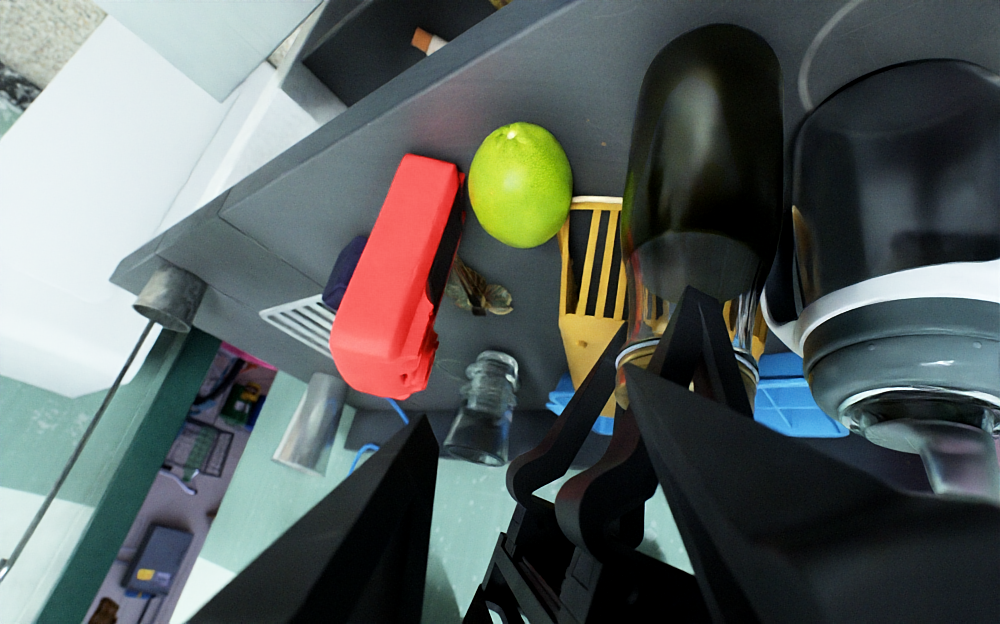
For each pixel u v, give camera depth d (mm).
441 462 791
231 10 445
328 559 76
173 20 470
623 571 109
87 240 1040
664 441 87
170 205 1157
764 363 417
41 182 1000
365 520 86
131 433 1866
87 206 1047
